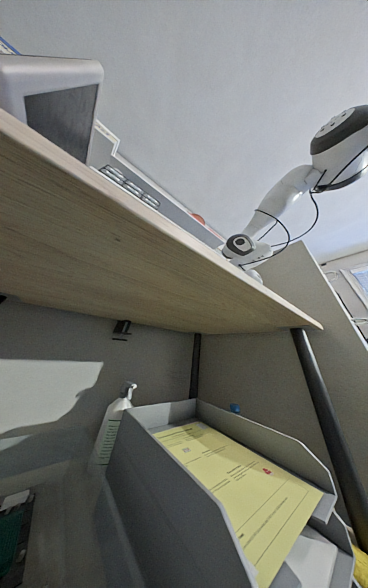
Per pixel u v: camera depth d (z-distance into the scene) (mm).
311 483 245
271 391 521
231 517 182
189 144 1076
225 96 863
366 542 247
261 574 136
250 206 1479
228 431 372
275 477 249
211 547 137
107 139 750
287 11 639
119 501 237
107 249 170
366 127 333
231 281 218
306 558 188
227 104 890
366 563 224
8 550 202
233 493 214
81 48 760
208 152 1110
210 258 173
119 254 177
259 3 629
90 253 180
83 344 540
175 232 147
